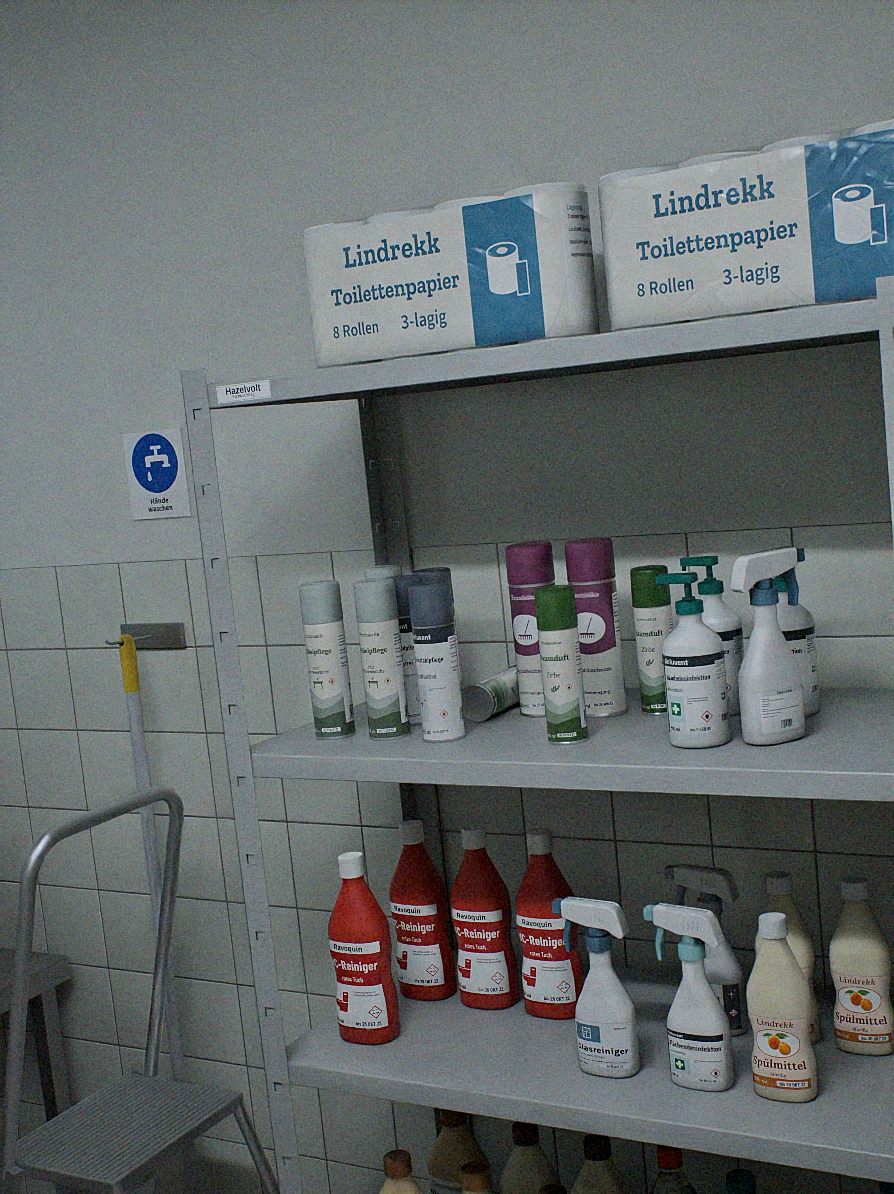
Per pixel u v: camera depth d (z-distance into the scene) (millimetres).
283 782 2576
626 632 2216
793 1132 1725
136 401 2610
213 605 1998
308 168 2366
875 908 2093
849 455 2017
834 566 2048
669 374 2124
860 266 1695
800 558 1777
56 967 2816
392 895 2229
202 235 2487
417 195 2279
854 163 1681
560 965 2098
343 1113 2621
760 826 2158
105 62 2531
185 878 2720
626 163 2108
